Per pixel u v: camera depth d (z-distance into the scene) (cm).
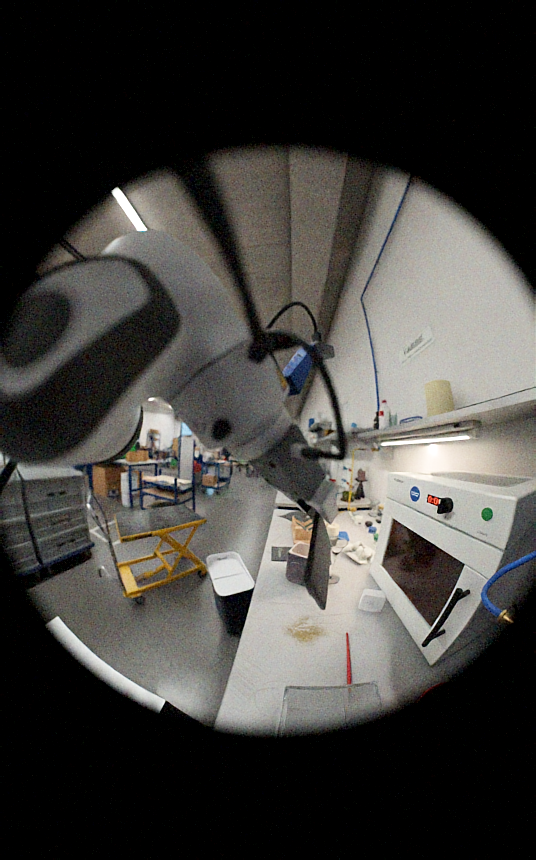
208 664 36.9
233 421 9.6
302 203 51.5
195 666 33.2
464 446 39.4
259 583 38.9
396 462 87.1
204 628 62.9
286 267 143.8
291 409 793.3
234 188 41.9
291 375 15.5
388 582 29.5
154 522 98.8
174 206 45.6
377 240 61.8
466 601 8.1
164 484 220.0
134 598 61.6
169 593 85.4
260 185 41.3
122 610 50.1
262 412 10.0
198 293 6.7
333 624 23.4
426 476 30.9
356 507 105.8
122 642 27.6
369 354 121.5
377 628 19.4
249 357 9.0
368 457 126.9
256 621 24.9
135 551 121.2
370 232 64.3
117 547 114.3
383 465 102.3
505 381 20.1
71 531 67.0
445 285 31.6
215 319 7.9
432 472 36.4
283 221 81.8
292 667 13.2
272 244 111.3
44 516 44.4
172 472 610.9
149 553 127.1
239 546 181.7
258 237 101.7
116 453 10.8
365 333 123.8
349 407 177.9
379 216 44.0
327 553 18.3
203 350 7.8
